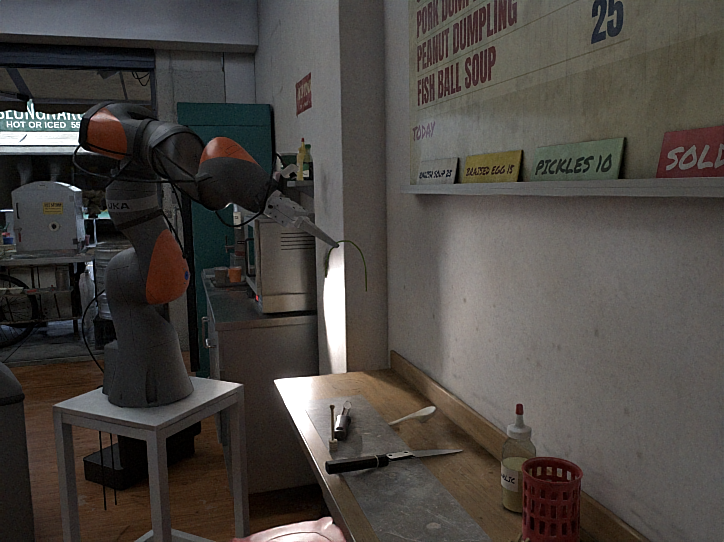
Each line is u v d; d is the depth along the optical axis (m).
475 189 1.329
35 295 5.640
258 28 4.844
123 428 1.657
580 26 1.010
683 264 0.850
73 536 1.816
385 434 1.502
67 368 4.858
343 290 2.071
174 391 1.781
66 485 1.788
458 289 1.553
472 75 1.383
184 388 1.816
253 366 2.497
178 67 5.034
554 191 1.049
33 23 4.427
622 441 0.990
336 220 2.114
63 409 1.753
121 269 1.733
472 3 1.365
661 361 0.899
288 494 2.789
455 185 1.424
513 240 1.283
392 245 2.024
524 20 1.168
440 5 1.527
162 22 4.666
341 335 2.131
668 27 0.831
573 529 1.047
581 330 1.077
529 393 1.254
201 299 4.272
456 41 1.452
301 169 2.826
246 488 1.968
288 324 2.519
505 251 1.317
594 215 1.027
